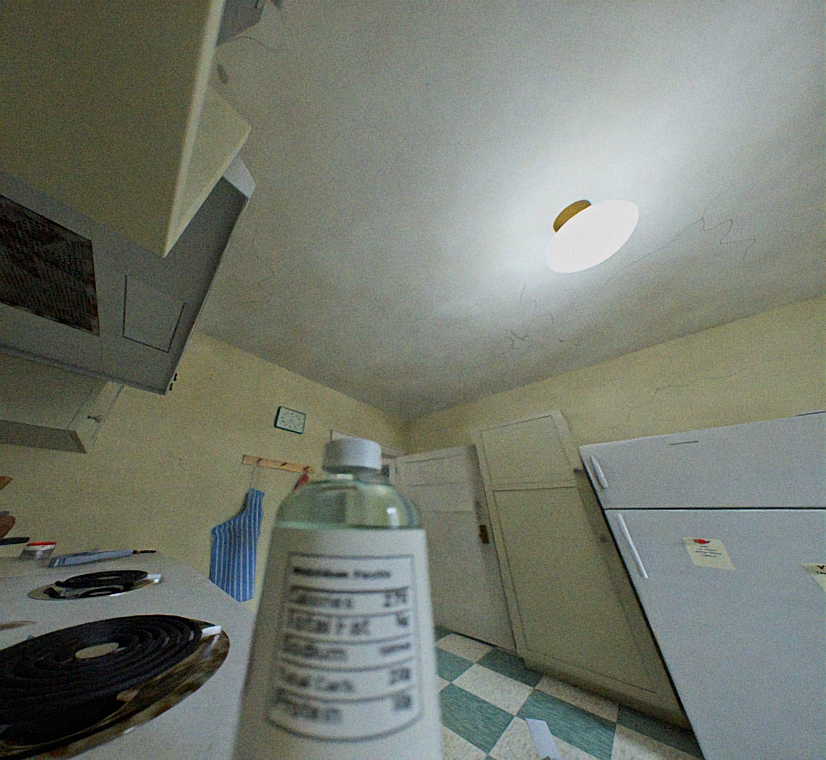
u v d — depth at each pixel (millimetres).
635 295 1449
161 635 267
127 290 466
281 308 1609
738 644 883
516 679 1374
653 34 677
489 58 719
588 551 1411
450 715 1108
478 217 1097
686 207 1043
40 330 573
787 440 947
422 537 122
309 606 93
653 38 683
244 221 1136
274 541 117
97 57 116
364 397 2769
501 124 838
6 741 188
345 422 2585
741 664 867
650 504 1138
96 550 799
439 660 1539
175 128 137
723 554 963
